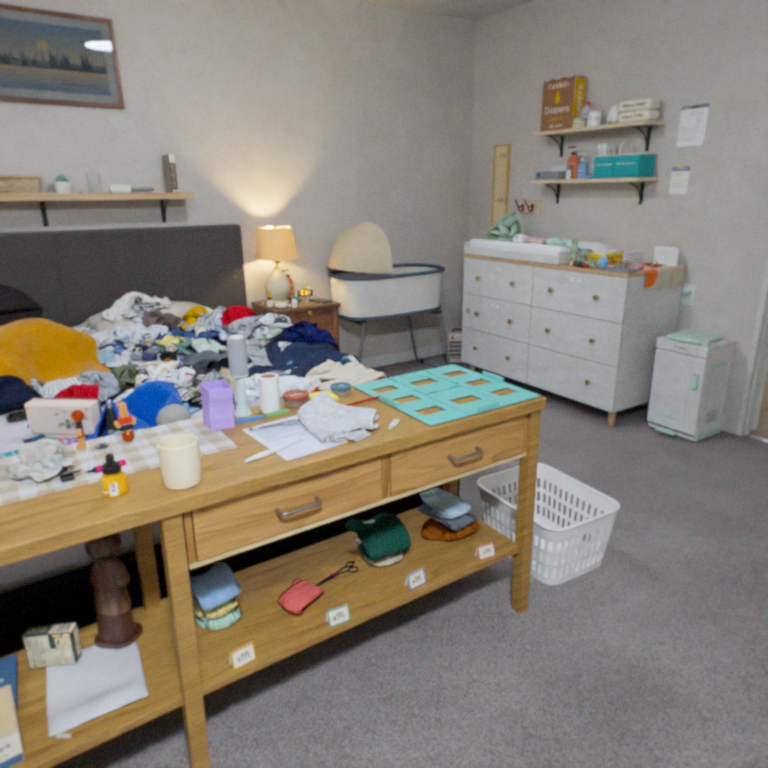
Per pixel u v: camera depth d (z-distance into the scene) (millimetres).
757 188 3074
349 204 4247
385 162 4321
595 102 3741
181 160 3585
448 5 4052
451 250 4837
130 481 1310
